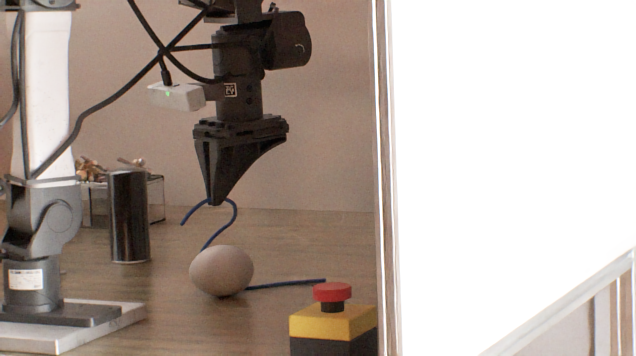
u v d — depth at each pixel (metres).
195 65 2.745
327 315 1.671
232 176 2.023
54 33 1.846
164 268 2.241
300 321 1.672
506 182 1.853
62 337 1.782
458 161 1.713
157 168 2.801
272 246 2.376
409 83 1.588
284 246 2.372
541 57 1.960
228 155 2.011
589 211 2.158
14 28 1.808
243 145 2.025
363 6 2.605
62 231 1.859
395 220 1.574
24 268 1.854
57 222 1.854
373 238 2.409
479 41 1.764
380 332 1.596
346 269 2.186
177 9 2.745
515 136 1.879
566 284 2.092
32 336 1.791
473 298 1.763
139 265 2.270
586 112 2.136
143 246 2.287
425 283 1.636
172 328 1.881
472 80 1.747
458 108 1.710
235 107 1.999
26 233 1.872
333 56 2.638
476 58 1.756
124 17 2.789
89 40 2.824
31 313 1.857
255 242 2.413
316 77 2.656
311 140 2.674
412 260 1.603
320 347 1.666
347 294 1.679
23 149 1.822
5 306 1.868
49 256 1.858
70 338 1.794
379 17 1.558
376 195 1.579
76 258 2.340
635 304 2.447
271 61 2.029
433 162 1.649
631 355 2.451
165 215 2.693
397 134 1.563
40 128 1.852
